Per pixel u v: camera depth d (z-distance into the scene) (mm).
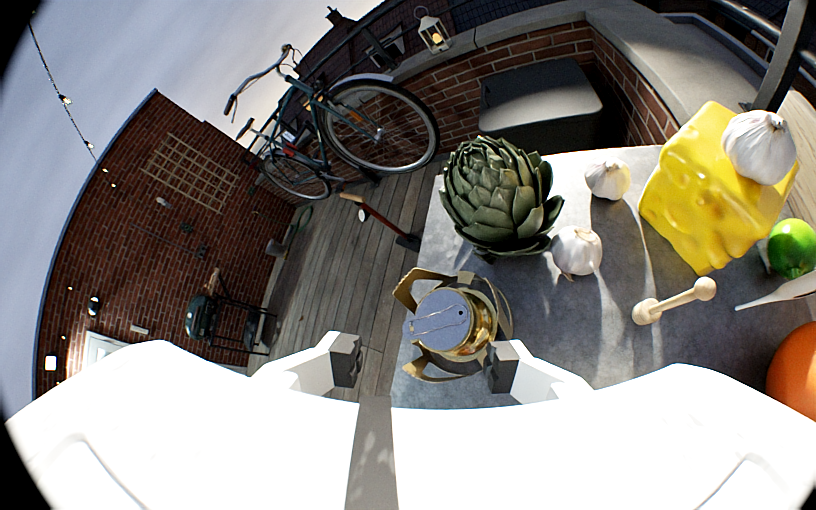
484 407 184
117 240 1061
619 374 133
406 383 237
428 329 190
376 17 838
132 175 1165
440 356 231
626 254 168
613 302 161
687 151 88
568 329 175
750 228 53
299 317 1942
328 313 1720
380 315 1423
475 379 201
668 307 94
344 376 74
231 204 2291
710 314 99
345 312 1614
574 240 164
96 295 806
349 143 1693
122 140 983
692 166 86
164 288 1525
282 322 2103
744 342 68
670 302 91
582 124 554
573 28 604
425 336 189
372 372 1271
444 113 1289
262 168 1626
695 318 108
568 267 168
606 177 170
